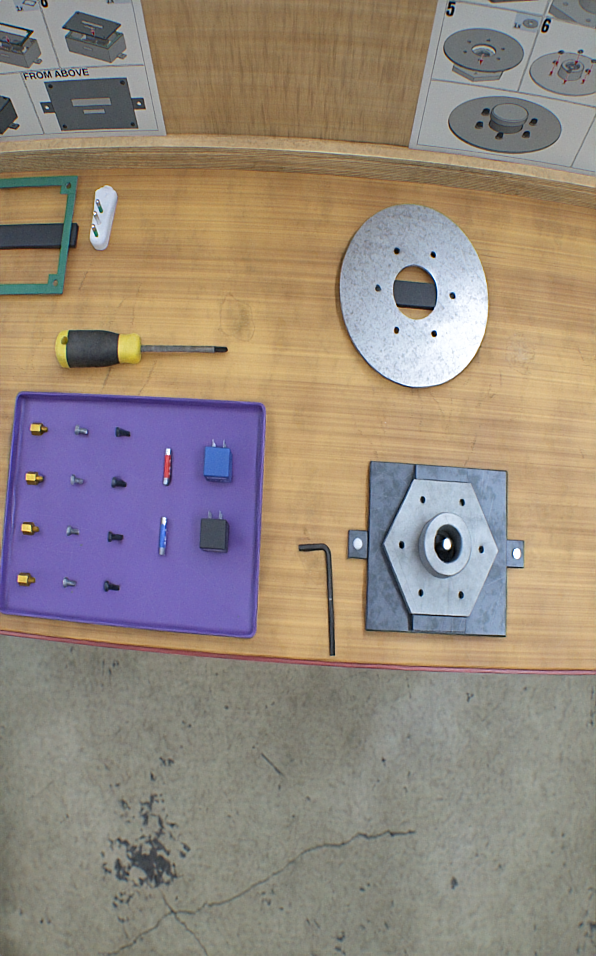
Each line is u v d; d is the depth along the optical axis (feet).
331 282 2.398
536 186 2.366
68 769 5.014
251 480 2.294
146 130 2.357
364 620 2.239
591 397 2.336
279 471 2.308
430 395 2.340
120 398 2.298
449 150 2.349
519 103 2.103
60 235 2.408
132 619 2.235
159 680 5.106
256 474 2.297
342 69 2.071
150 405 2.330
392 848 4.921
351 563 2.265
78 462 2.308
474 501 2.216
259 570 2.264
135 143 2.341
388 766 5.006
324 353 2.362
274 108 2.247
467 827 4.934
